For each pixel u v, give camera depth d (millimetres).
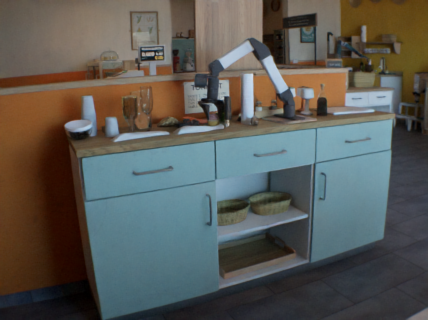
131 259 1759
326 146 2091
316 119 2060
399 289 2040
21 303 2012
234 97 2303
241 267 2177
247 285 2148
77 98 1942
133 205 1712
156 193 1745
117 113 2043
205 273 1938
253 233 2536
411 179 3888
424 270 2201
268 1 10468
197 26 2231
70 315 1935
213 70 1949
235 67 2396
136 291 1802
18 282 1991
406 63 6771
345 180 2202
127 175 1674
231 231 2008
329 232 2234
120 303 1780
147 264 1797
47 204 1983
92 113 1833
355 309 1908
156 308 1941
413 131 6325
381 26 7156
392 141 5632
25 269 1995
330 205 2192
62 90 1903
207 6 2223
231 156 1863
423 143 5448
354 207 2279
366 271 2258
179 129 1824
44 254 2025
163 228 1794
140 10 6413
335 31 8133
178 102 2169
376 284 2113
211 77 1987
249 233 2523
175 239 1831
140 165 1689
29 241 1978
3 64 5702
